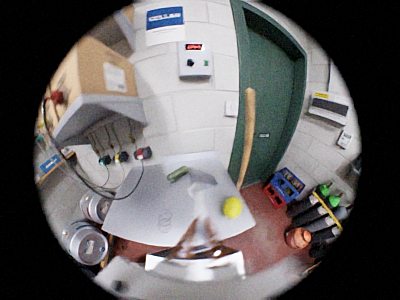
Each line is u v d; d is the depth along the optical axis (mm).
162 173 474
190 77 286
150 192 354
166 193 354
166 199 326
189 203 310
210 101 381
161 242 168
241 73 278
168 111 380
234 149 573
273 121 622
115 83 132
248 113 152
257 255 345
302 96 315
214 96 367
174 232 205
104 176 548
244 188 1200
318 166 315
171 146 502
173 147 509
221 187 367
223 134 509
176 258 168
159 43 151
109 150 418
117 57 86
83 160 378
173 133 456
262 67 315
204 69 249
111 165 493
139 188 371
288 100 474
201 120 438
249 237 562
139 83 259
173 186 390
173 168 510
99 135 334
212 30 127
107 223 165
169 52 198
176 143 496
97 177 538
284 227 472
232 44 180
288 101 481
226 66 267
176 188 379
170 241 176
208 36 154
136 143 445
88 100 60
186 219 250
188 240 55
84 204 269
